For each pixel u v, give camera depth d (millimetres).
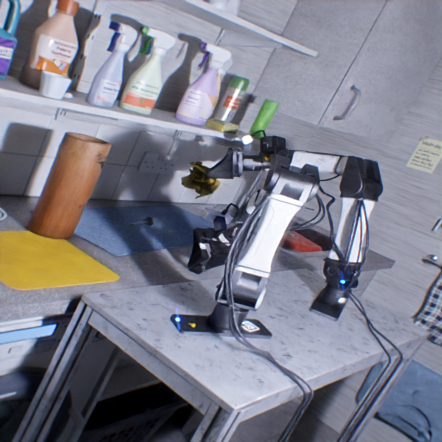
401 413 2187
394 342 1353
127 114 1419
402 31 1904
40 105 1547
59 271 1231
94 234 1518
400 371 1517
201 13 1530
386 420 2246
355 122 2036
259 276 1127
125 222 1700
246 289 1099
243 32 1699
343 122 1982
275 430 2308
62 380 1155
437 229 2151
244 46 1778
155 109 1760
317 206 2500
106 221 1655
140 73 1466
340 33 1875
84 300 1103
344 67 1863
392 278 2294
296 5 1976
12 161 1581
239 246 1087
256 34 1626
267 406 985
